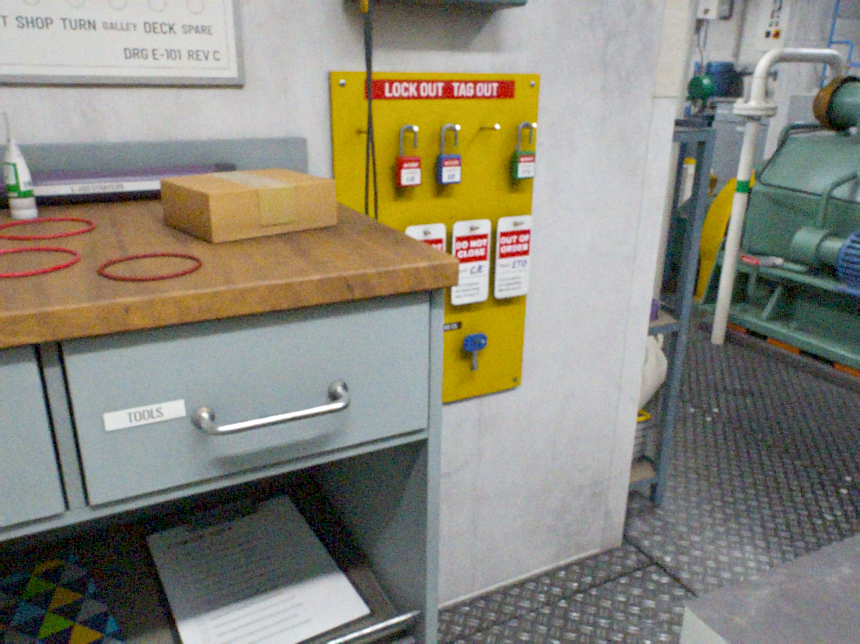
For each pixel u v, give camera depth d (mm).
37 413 536
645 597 1493
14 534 563
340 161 1040
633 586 1524
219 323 579
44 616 866
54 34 837
